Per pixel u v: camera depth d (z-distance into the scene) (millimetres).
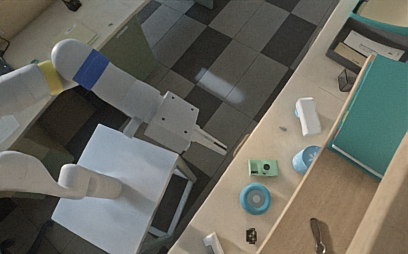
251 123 1974
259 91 2068
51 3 1687
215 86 2128
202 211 928
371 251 190
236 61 2196
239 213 913
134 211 957
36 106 1368
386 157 513
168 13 2482
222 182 959
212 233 880
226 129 1977
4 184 477
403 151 226
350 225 508
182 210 1685
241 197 894
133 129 425
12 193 1521
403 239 192
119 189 969
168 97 497
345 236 501
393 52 1078
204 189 1827
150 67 2108
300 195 544
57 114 2190
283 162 963
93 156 1056
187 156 1929
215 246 816
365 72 631
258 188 894
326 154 570
